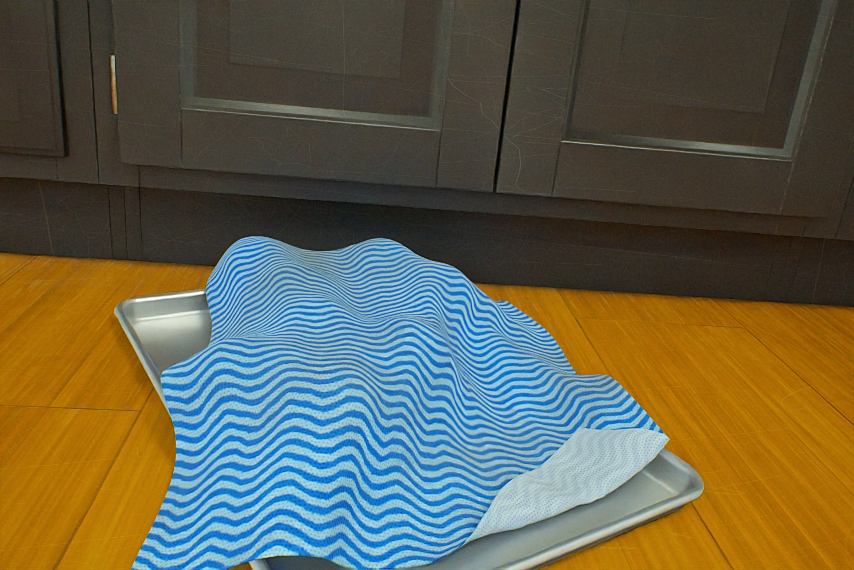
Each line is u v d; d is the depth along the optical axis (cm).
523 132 71.0
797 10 69.5
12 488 45.2
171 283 77.4
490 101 69.7
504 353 65.1
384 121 69.8
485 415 57.4
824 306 91.0
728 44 69.8
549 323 77.5
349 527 42.6
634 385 66.2
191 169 71.7
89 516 43.6
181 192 79.9
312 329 54.2
